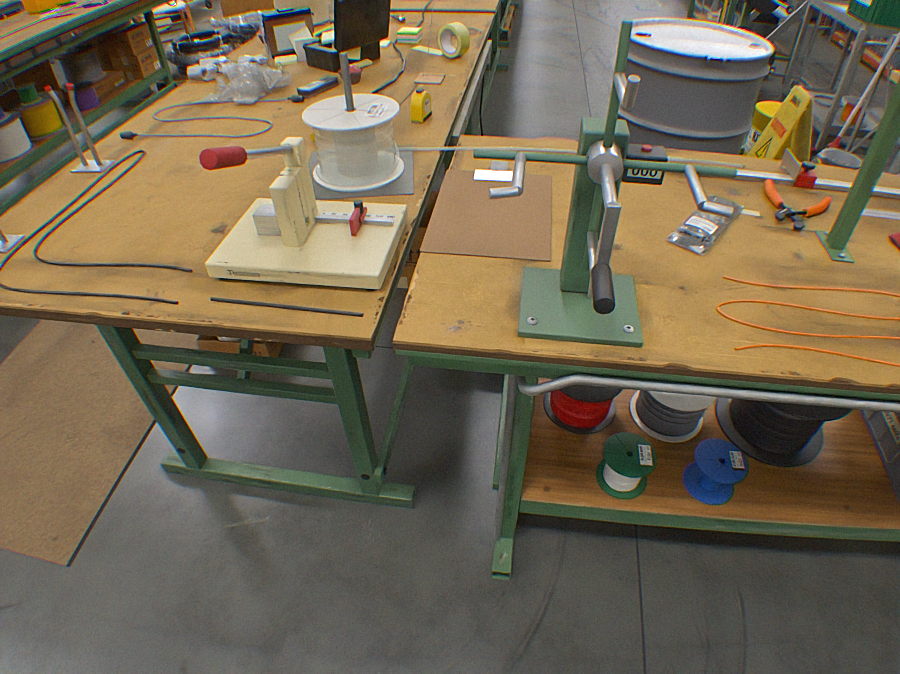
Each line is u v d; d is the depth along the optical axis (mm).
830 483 1262
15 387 1873
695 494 1254
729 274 882
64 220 1050
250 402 1825
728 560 1393
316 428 1744
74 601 1318
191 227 1014
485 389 1855
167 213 1057
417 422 1757
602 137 653
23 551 1409
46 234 1009
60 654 1216
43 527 1467
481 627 1293
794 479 1276
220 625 1292
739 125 2073
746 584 1342
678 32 2175
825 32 5726
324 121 1023
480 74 1736
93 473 1608
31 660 1198
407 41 1913
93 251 966
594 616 1304
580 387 1333
